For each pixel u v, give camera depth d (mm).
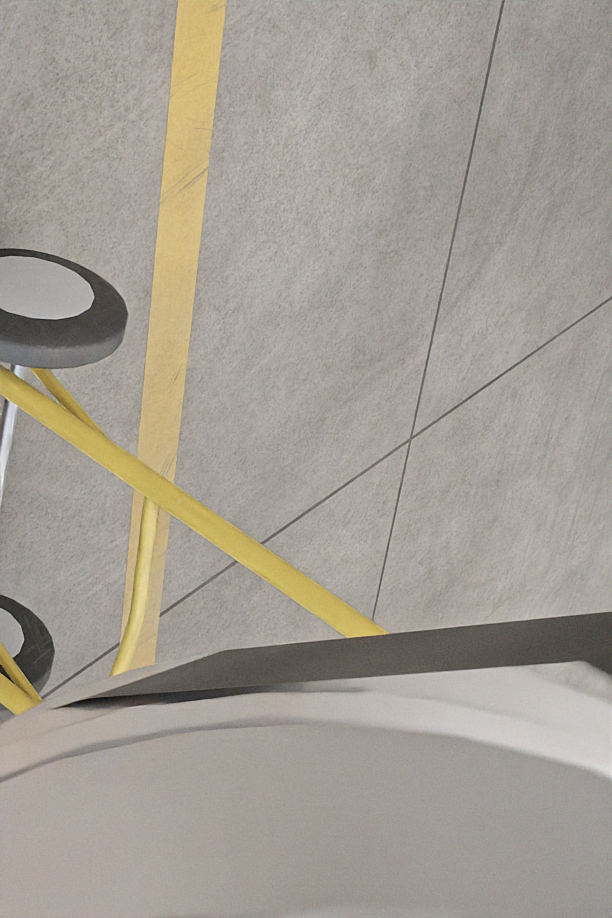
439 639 119
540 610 4094
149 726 92
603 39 2907
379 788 83
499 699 132
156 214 2218
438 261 2854
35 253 1991
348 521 3080
